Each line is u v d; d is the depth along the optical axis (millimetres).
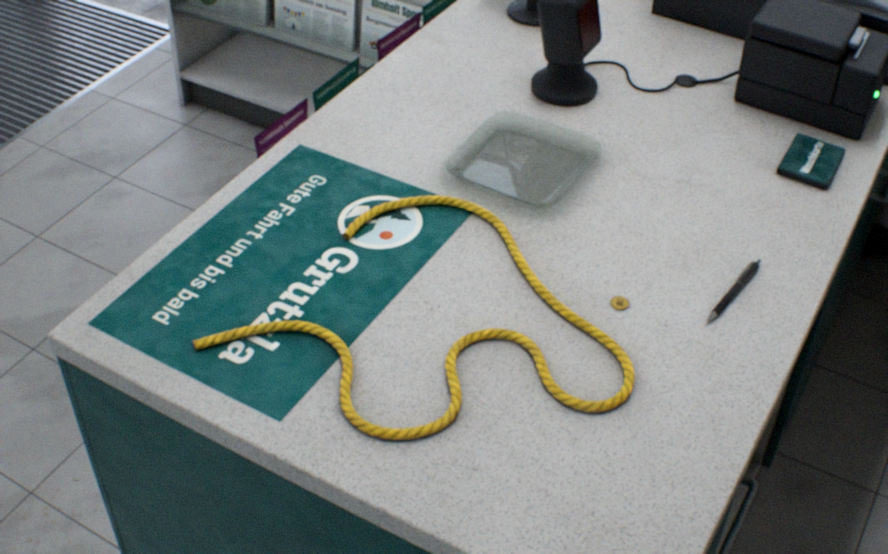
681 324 1245
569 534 1025
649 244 1352
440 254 1331
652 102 1603
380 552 1102
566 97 1579
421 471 1079
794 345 1221
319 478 1071
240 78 3123
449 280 1295
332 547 1150
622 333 1232
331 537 1138
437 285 1288
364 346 1210
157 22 3623
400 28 1924
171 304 1254
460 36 1740
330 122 1545
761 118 1579
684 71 1674
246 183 1433
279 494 1142
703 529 1030
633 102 1601
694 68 1682
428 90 1614
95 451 1339
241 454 1126
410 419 1131
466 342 1205
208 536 1304
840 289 2171
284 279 1291
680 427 1127
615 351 1198
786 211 1410
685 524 1034
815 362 2295
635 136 1533
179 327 1226
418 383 1169
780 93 1560
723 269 1319
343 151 1491
